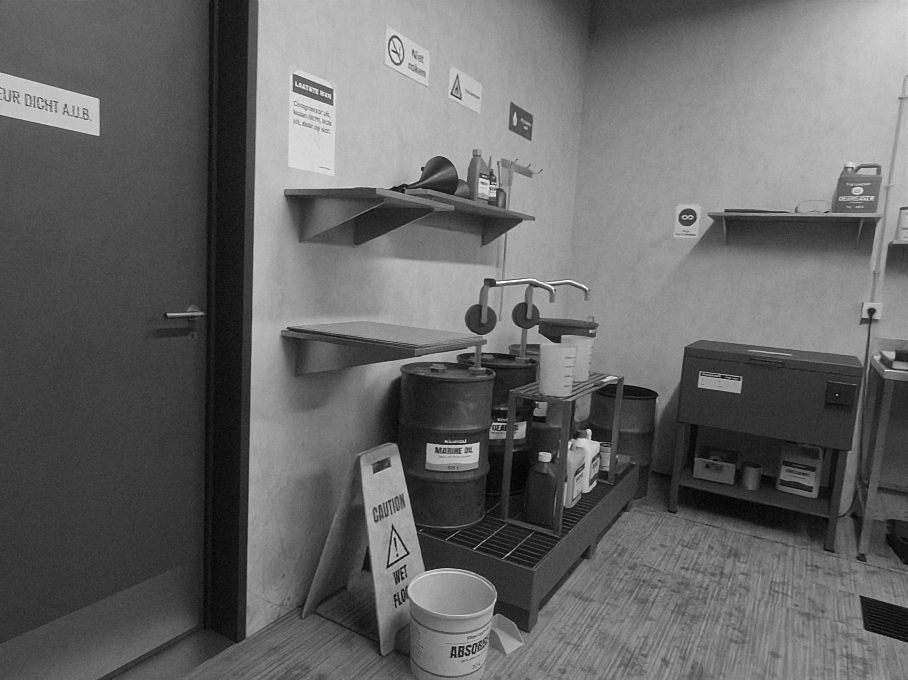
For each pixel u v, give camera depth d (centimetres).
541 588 211.4
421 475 227.8
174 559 186.5
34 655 153.9
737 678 191.4
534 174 345.6
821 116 331.6
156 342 172.8
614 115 388.4
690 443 360.6
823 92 330.3
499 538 226.8
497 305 324.6
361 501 210.4
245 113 172.7
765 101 344.7
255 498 192.4
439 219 265.6
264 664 184.2
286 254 191.5
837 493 284.9
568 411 224.3
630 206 387.6
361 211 182.5
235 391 184.1
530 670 189.1
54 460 152.7
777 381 293.1
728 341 364.3
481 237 300.4
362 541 222.7
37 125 140.7
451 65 258.8
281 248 189.5
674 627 217.4
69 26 144.0
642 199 383.5
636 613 225.0
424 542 225.7
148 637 181.7
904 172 315.1
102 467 163.5
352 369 226.3
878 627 226.0
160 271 171.3
